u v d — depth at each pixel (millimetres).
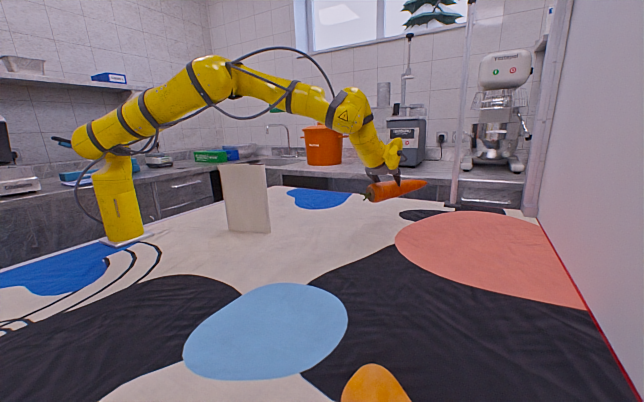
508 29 1633
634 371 325
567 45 759
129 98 2057
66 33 1825
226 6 2588
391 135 1670
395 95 2042
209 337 420
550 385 326
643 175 350
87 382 351
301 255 679
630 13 431
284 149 2637
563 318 434
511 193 1246
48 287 575
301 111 581
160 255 706
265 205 801
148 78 2301
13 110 1650
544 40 1380
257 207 810
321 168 1818
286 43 2377
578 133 598
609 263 409
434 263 618
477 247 688
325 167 1846
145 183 1750
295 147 2569
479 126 1425
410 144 1629
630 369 333
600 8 554
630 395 311
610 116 458
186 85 557
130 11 2138
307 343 402
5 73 1432
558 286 517
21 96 1673
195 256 693
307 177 2178
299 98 563
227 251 715
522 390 321
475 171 1500
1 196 1285
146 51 2267
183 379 351
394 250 688
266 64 2531
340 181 1668
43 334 439
